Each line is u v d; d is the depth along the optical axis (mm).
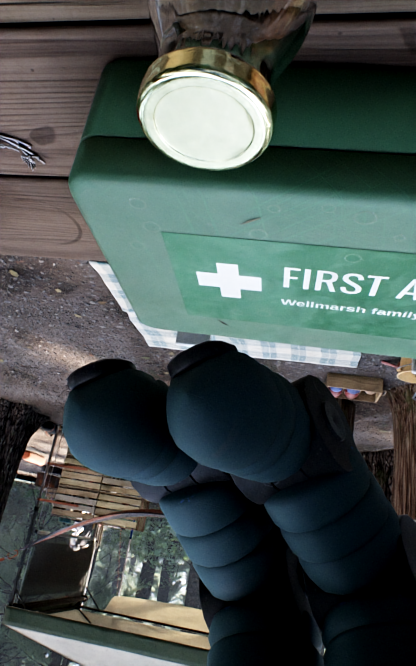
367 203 272
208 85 160
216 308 417
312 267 336
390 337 414
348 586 73
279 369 3257
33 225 533
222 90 161
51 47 330
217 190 283
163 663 5353
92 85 352
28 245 574
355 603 71
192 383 61
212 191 284
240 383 61
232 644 79
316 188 275
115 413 67
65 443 7758
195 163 194
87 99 365
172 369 66
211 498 80
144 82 167
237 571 82
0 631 17966
